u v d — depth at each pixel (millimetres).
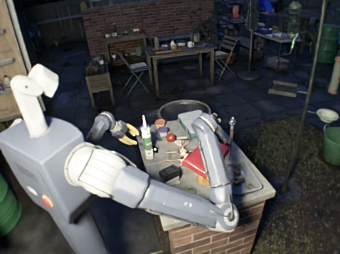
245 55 5787
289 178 2259
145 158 1468
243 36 5663
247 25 4140
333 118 1630
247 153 2663
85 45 8801
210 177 847
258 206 1235
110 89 3805
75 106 4080
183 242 1212
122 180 641
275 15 7124
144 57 6014
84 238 898
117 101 4108
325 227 1737
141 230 1901
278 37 4287
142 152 1522
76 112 3875
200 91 4222
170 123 1806
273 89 1739
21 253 1708
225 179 832
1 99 2433
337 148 2213
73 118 3688
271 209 1972
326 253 1545
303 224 1796
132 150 2868
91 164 637
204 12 5925
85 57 7102
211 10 5940
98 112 3802
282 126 3078
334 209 1864
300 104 3570
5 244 1775
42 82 644
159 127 1670
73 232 859
